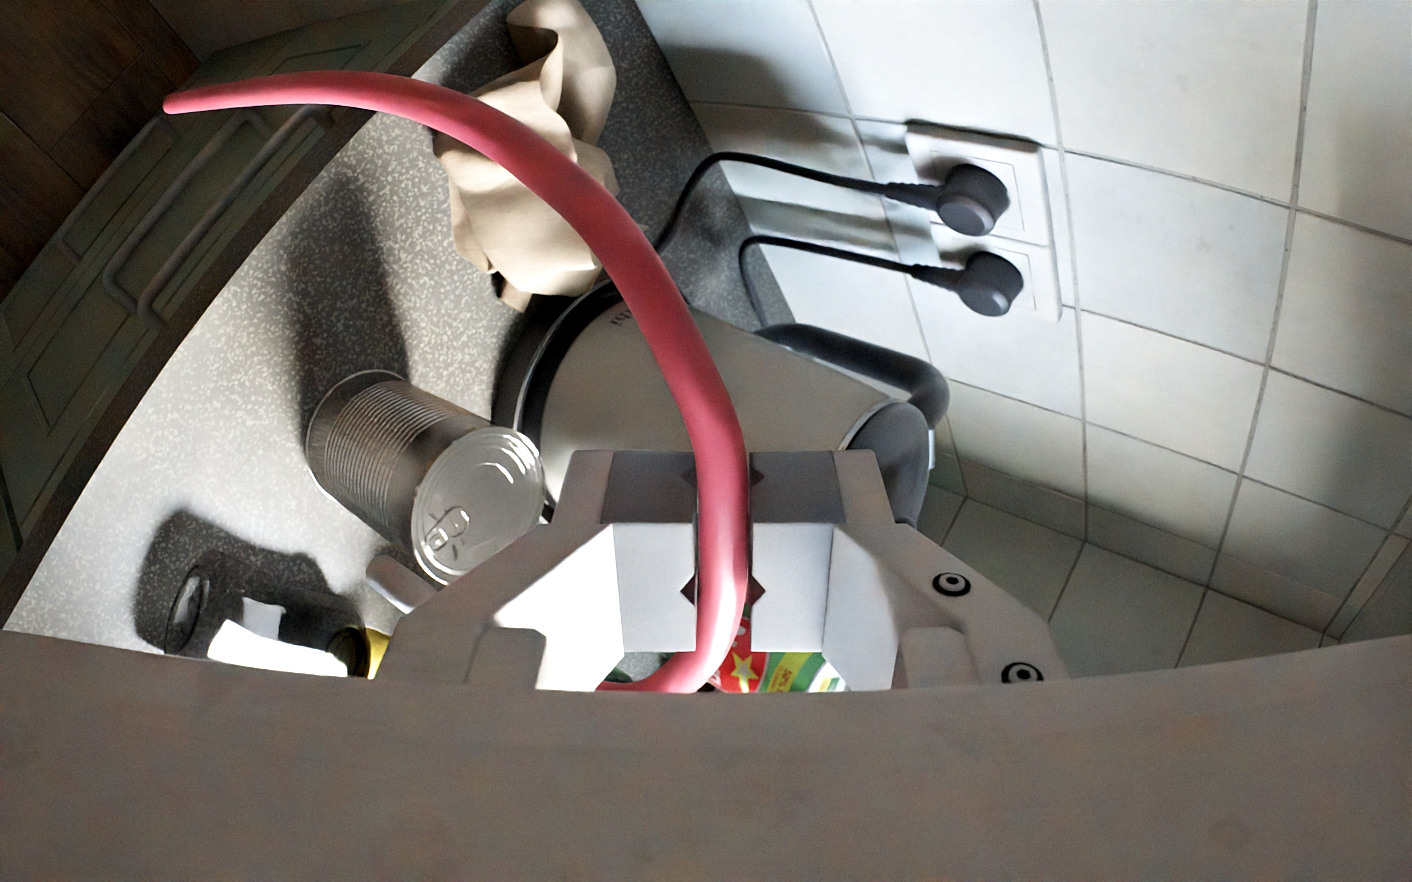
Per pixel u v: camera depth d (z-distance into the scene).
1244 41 0.279
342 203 0.393
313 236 0.386
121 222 0.667
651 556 0.089
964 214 0.447
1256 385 0.450
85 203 0.659
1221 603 0.671
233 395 0.377
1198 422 0.517
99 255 0.647
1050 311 0.510
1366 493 0.447
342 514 0.448
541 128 0.417
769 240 0.604
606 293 0.538
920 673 0.066
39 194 0.882
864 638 0.086
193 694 0.052
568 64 0.449
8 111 0.815
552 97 0.438
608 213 0.090
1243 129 0.317
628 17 0.493
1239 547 0.603
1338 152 0.288
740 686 0.591
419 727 0.051
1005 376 0.620
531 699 0.055
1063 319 0.523
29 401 0.543
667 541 0.088
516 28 0.412
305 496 0.426
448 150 0.404
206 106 0.159
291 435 0.409
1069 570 0.751
